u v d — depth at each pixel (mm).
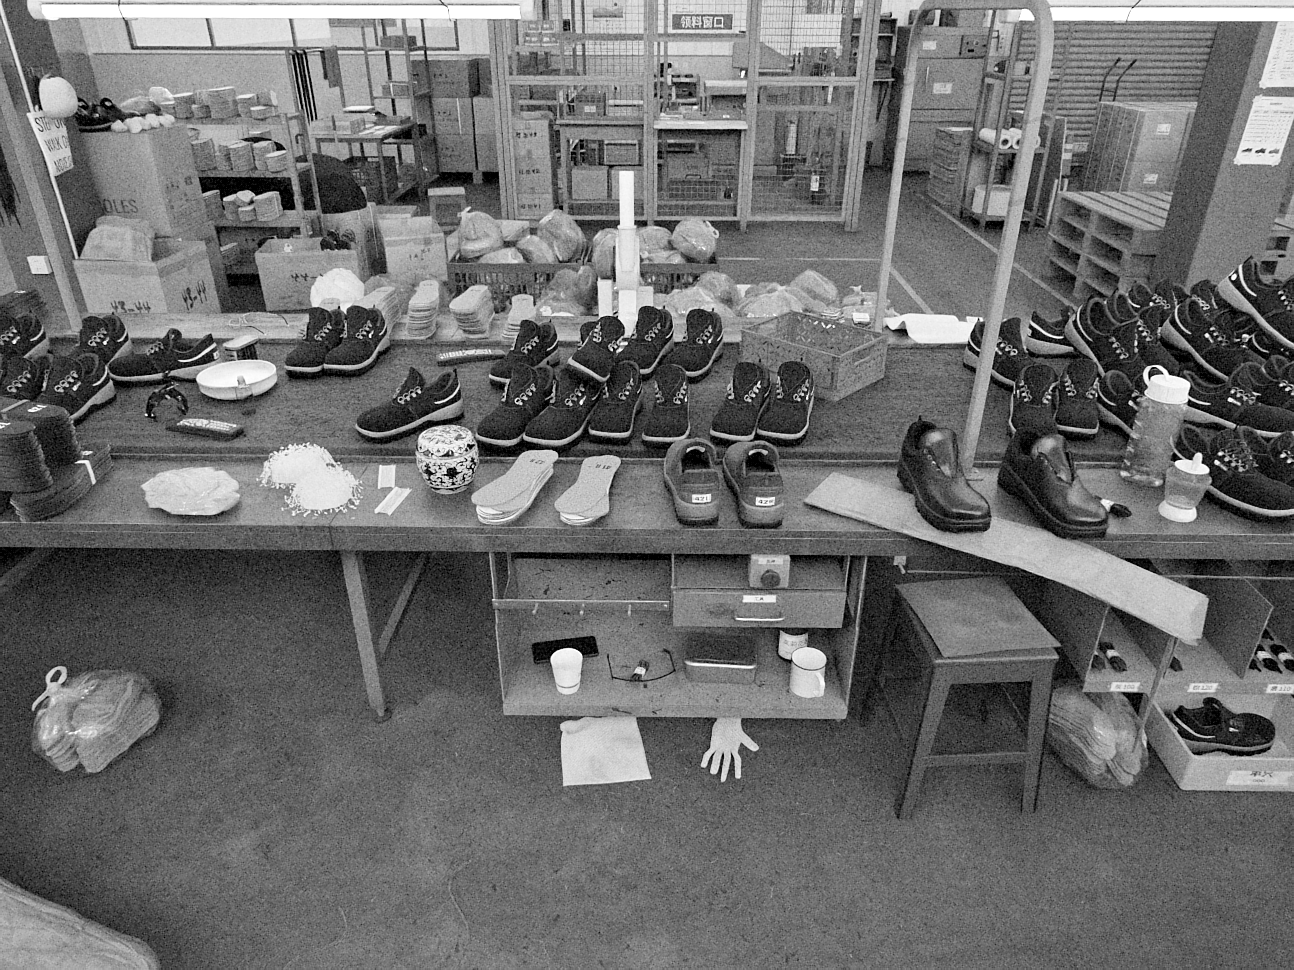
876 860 1962
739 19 10117
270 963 1746
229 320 2959
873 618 2744
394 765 2205
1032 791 2051
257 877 1919
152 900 1869
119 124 4708
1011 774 2184
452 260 5284
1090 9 2059
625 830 2032
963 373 2542
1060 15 2065
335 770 2190
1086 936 1802
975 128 7738
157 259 4842
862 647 2619
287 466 1936
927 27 9540
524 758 2227
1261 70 4033
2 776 2170
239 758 2224
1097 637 1906
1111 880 1918
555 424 2052
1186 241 4498
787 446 2112
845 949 1775
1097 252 5681
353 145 10810
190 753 2239
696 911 1849
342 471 1890
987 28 9536
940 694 1919
